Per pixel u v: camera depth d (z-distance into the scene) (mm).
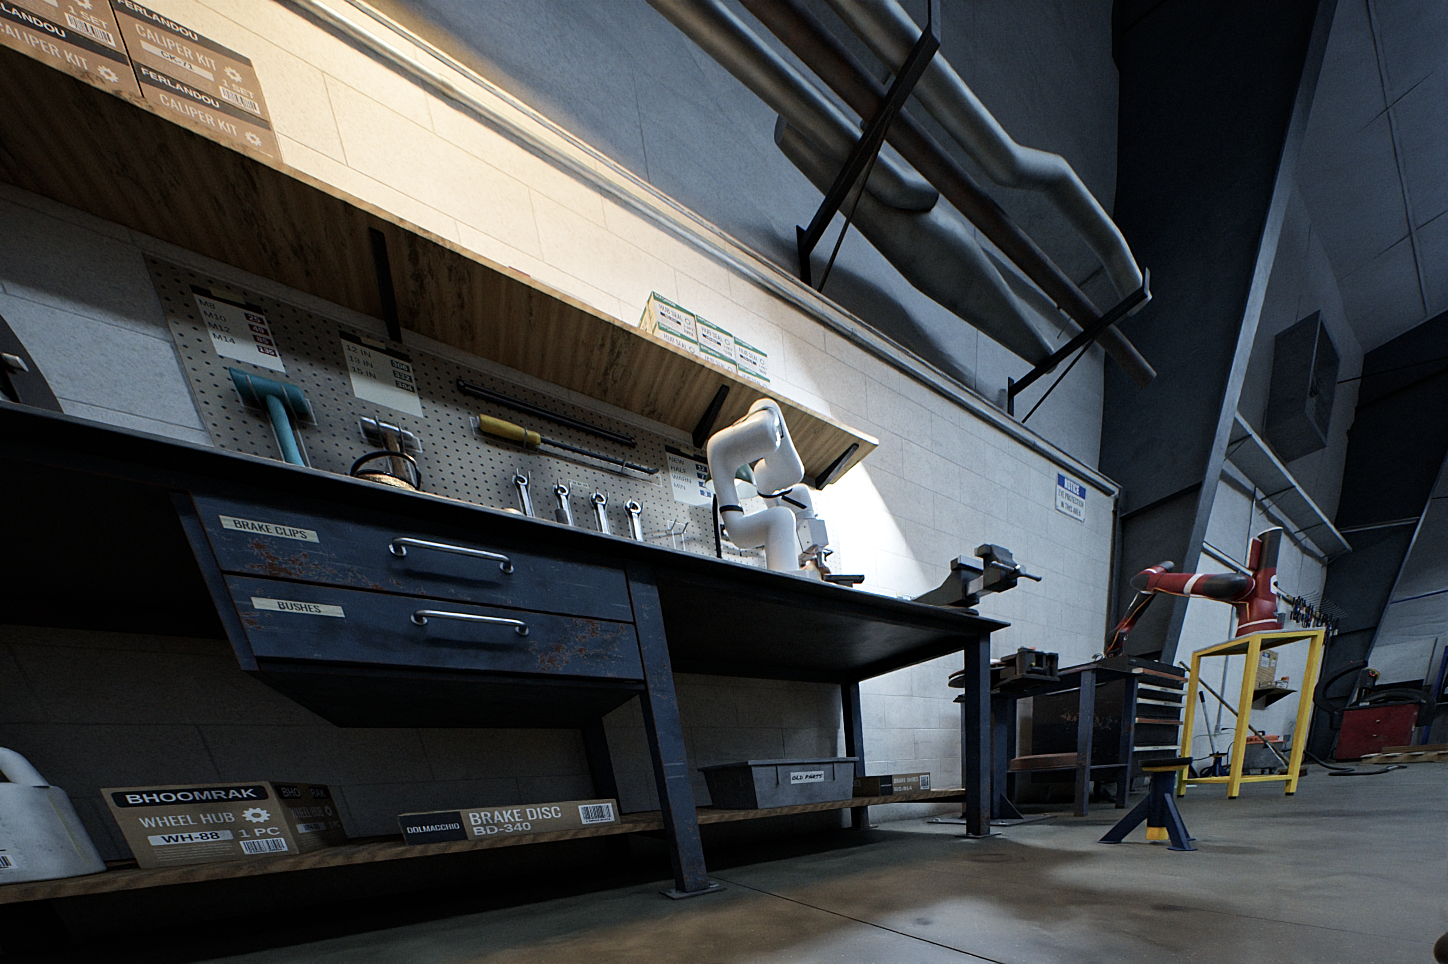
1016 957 588
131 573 808
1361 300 5280
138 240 931
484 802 1407
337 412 1102
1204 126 2440
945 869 1141
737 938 734
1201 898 776
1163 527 2953
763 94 1384
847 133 1488
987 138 1517
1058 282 1988
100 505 633
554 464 1350
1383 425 6018
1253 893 784
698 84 1537
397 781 1287
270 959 790
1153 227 2672
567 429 1353
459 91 1122
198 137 806
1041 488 2624
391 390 1144
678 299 1474
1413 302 5391
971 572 1312
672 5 1214
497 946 777
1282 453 4956
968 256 1897
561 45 1334
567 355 1250
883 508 2045
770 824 1988
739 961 638
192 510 592
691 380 1353
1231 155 2394
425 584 711
